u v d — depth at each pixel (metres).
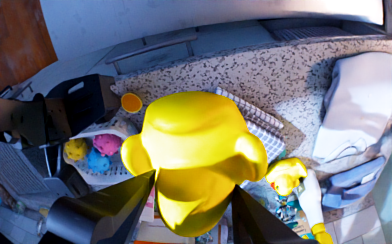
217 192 0.111
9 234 0.718
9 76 1.351
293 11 0.398
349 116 0.350
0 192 0.750
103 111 0.190
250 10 0.409
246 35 0.444
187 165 0.117
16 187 0.777
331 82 0.322
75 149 0.393
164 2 0.409
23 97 0.686
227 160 0.121
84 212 0.059
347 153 0.427
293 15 0.403
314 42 0.291
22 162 0.678
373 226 0.447
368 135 0.381
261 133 0.326
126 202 0.084
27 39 1.154
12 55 1.226
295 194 0.532
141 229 0.559
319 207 0.380
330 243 0.314
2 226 0.768
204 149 0.115
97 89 0.191
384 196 0.517
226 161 0.121
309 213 0.392
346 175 0.448
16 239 0.692
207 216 0.103
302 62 0.311
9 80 1.377
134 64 0.470
